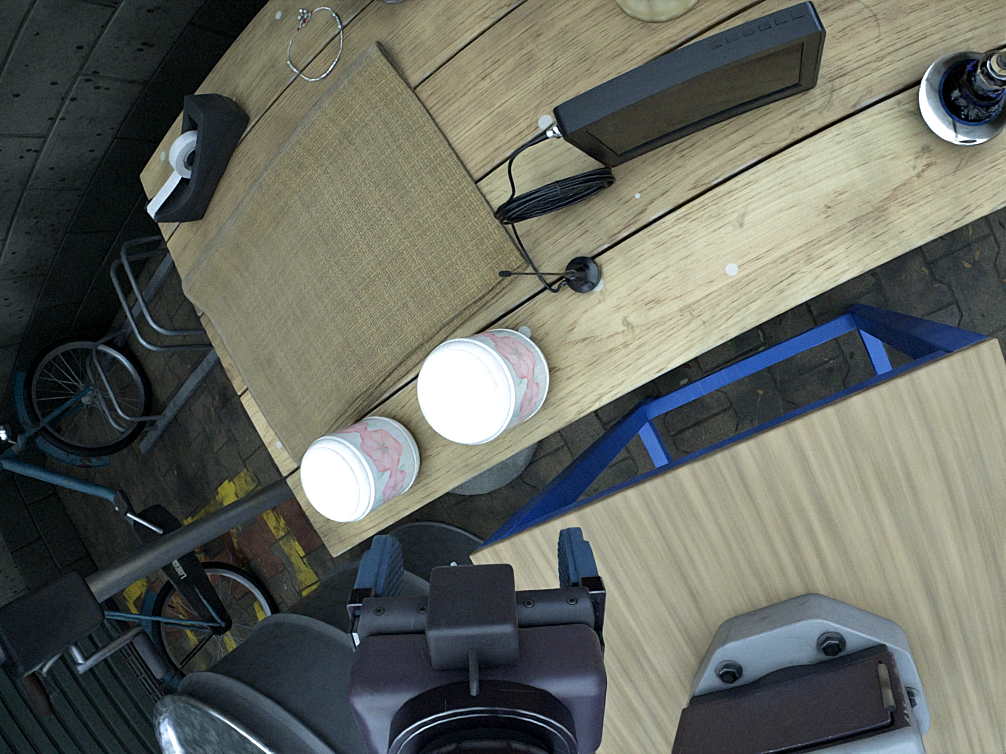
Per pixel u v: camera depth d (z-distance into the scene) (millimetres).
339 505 507
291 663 985
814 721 408
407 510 624
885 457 456
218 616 1685
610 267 481
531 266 496
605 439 961
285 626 1094
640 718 616
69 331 1518
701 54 302
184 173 492
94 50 709
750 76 338
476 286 506
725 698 495
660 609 558
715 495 503
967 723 526
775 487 488
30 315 1277
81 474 2088
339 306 548
